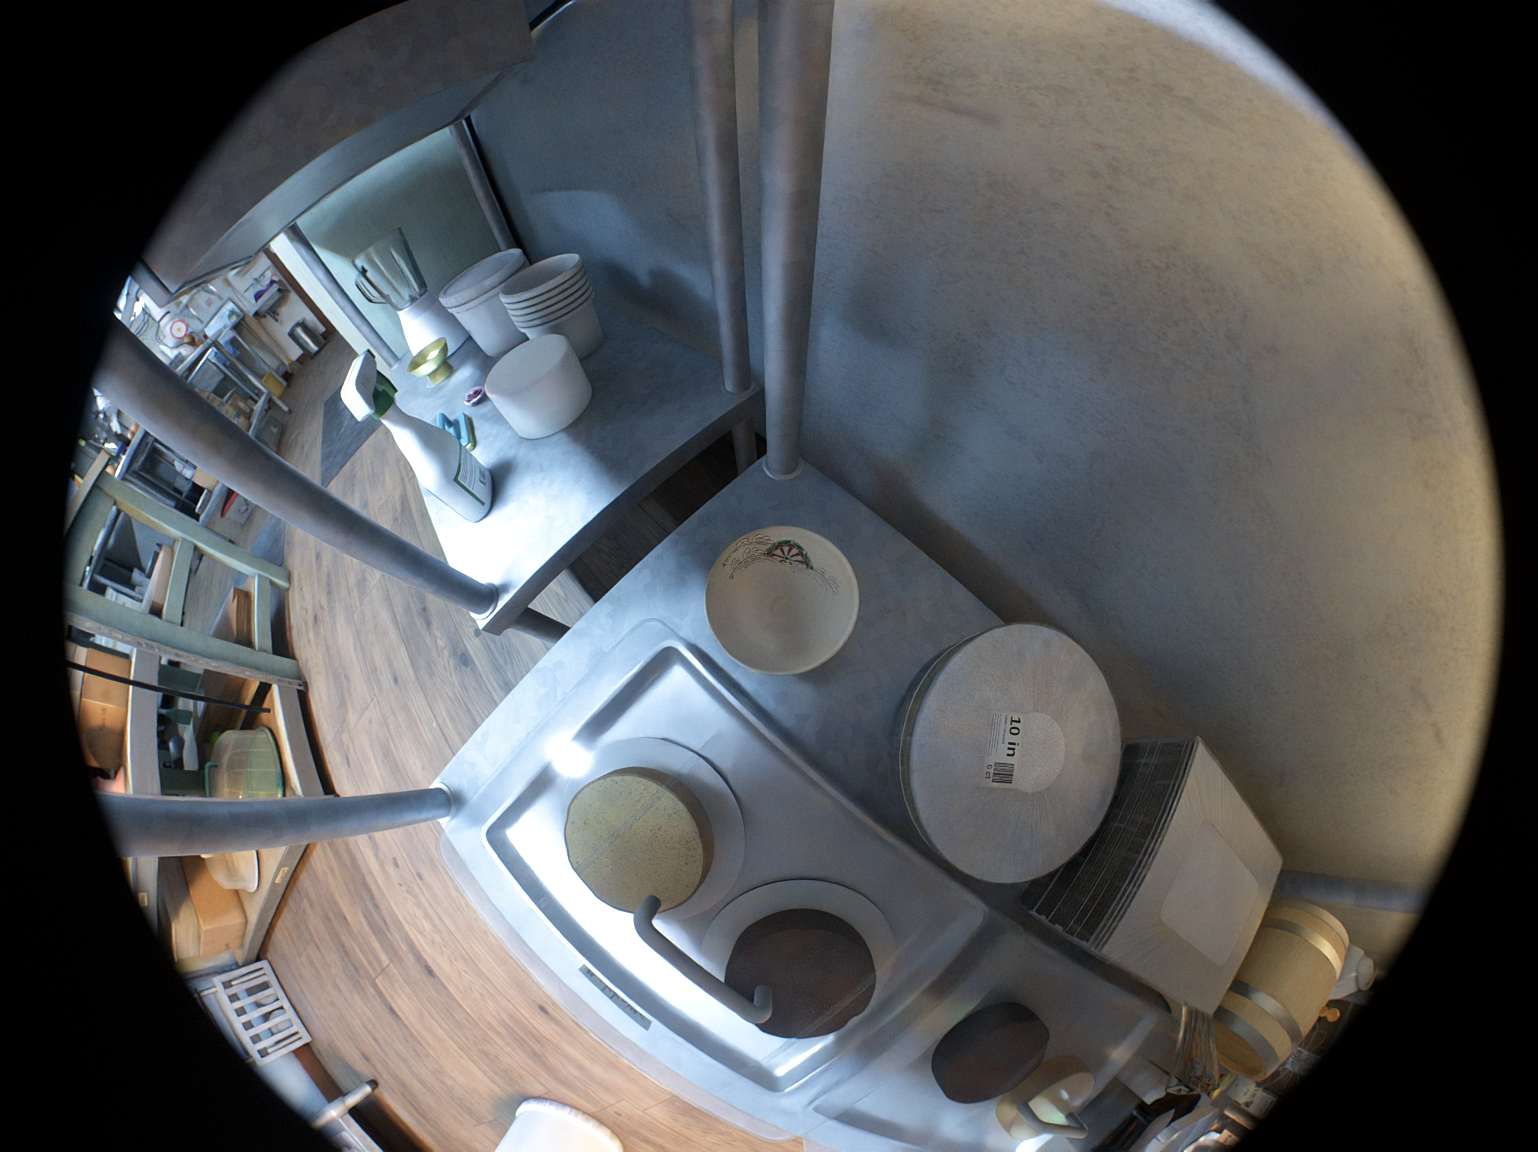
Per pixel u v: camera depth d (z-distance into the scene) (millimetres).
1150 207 100
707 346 624
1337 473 84
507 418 441
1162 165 71
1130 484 268
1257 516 166
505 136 354
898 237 259
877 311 347
